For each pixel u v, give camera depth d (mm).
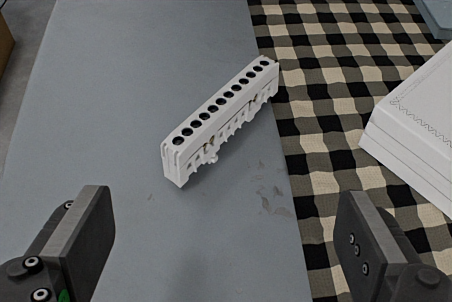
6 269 75
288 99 249
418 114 193
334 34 290
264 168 220
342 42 284
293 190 211
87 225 99
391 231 103
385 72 264
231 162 222
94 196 108
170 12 305
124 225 198
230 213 203
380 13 309
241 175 217
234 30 292
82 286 94
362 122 239
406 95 201
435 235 195
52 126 236
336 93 253
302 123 238
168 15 303
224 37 287
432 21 291
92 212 103
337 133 234
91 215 102
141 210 204
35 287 73
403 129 192
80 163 220
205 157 211
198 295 178
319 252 190
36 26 1635
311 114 242
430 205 206
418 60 274
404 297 74
